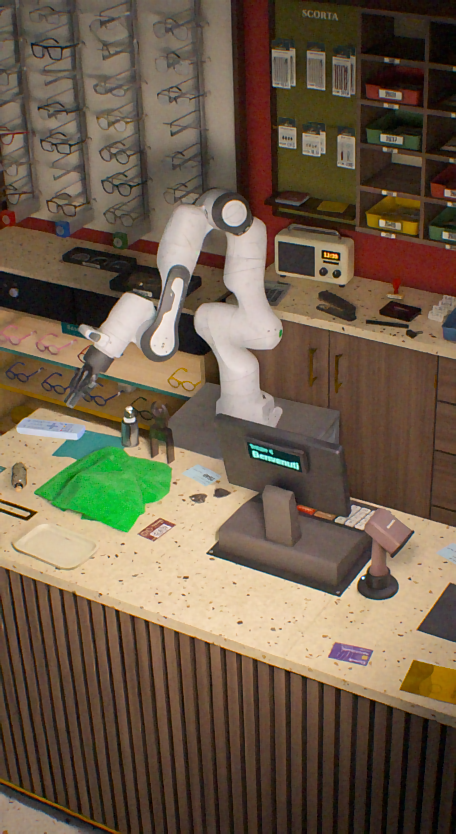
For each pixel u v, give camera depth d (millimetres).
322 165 4231
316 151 4142
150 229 4712
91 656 3090
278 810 3006
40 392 5031
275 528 2968
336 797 2907
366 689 2666
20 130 4813
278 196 4321
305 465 2827
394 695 2638
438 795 2740
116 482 3237
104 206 4778
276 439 2836
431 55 3642
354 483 4362
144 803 3268
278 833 3048
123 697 3101
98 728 3214
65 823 3548
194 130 4424
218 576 2997
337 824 2953
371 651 2756
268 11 4057
